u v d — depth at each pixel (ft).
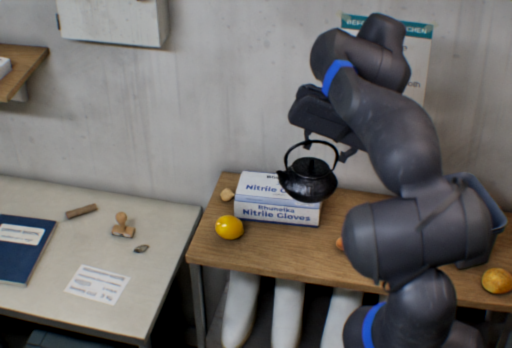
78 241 7.067
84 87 6.868
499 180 6.401
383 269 3.625
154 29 5.992
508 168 6.304
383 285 3.848
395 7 5.676
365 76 4.500
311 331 7.307
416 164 3.589
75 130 7.214
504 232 6.367
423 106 6.148
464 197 3.583
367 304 7.550
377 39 4.689
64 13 6.094
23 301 6.498
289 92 6.383
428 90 6.046
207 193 7.300
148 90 6.719
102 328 6.273
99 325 6.297
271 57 6.216
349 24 5.858
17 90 6.256
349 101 4.036
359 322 4.434
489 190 6.491
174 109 6.780
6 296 6.541
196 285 6.481
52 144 7.400
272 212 6.434
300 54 6.134
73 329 6.352
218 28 6.166
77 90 6.909
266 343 7.207
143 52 6.482
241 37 6.167
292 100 6.425
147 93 6.742
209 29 6.191
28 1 6.427
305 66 6.191
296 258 6.198
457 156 6.361
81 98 6.956
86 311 6.415
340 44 4.441
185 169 7.181
